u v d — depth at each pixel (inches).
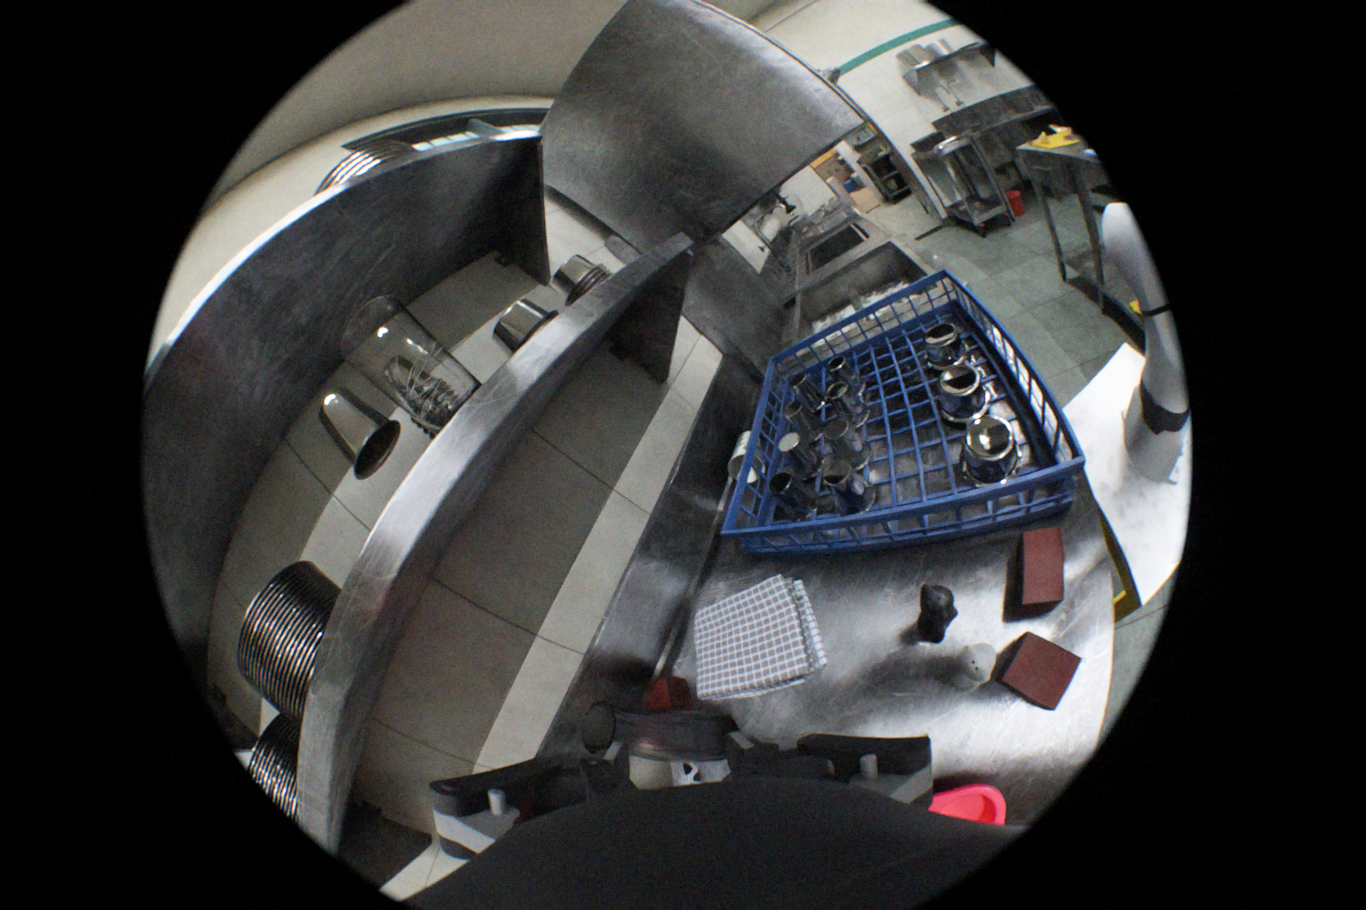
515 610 15.20
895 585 10.62
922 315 17.04
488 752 10.19
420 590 10.22
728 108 12.09
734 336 32.60
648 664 18.06
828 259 55.60
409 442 13.81
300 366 7.36
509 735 11.60
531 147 11.40
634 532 21.64
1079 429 6.09
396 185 6.07
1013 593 5.33
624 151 17.70
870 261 33.16
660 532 21.81
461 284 17.56
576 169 20.04
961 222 51.62
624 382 24.69
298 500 8.12
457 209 11.58
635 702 16.47
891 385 17.90
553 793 2.03
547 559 17.40
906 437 14.76
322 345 8.47
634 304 19.05
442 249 13.58
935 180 46.64
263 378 4.76
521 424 12.07
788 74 7.65
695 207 21.11
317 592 5.10
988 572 6.90
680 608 20.97
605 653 16.66
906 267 28.54
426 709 9.34
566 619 16.87
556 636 16.10
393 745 6.52
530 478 18.17
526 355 7.92
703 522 24.52
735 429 30.29
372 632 3.73
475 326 17.86
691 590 21.79
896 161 58.59
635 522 21.92
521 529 16.96
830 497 17.41
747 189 18.10
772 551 17.44
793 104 10.01
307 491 8.69
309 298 5.74
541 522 17.85
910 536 10.73
